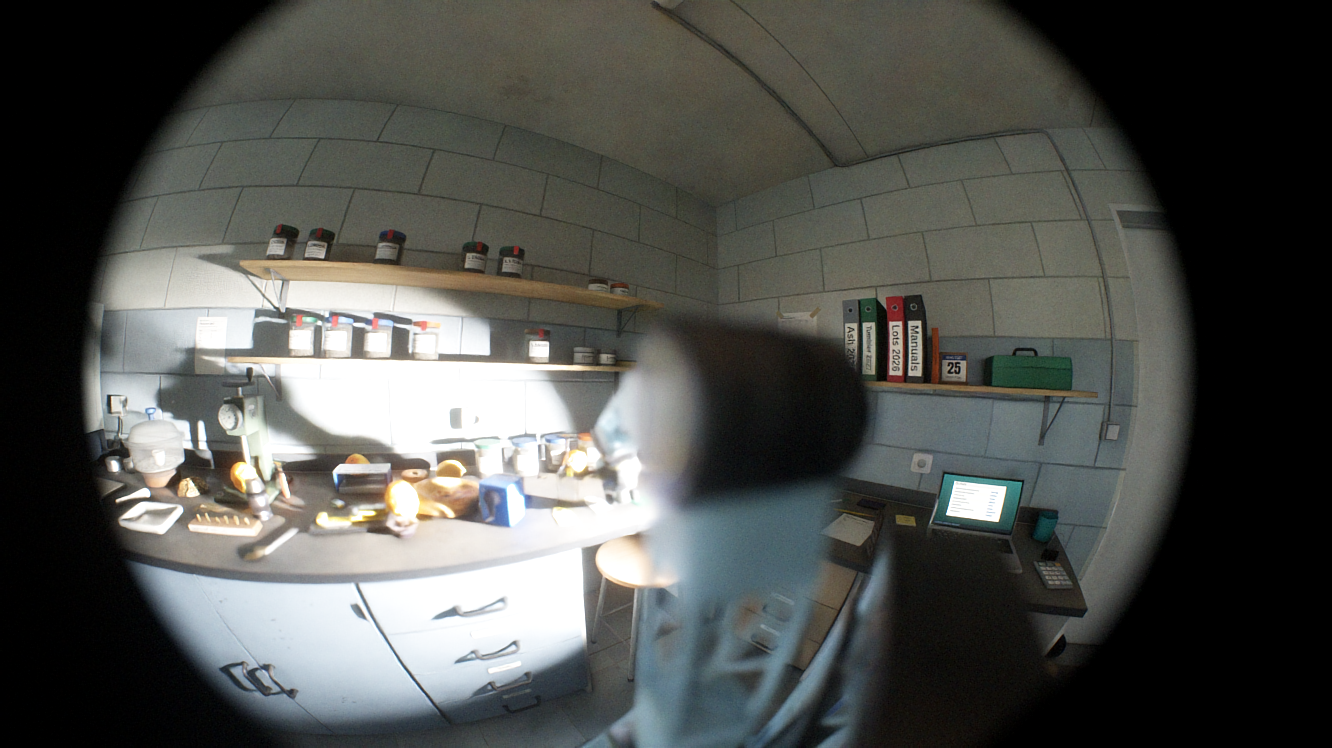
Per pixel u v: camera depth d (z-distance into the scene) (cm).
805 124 87.2
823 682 12.4
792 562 12.7
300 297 62.3
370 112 60.7
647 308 131.8
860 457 13.2
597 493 87.2
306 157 51.0
